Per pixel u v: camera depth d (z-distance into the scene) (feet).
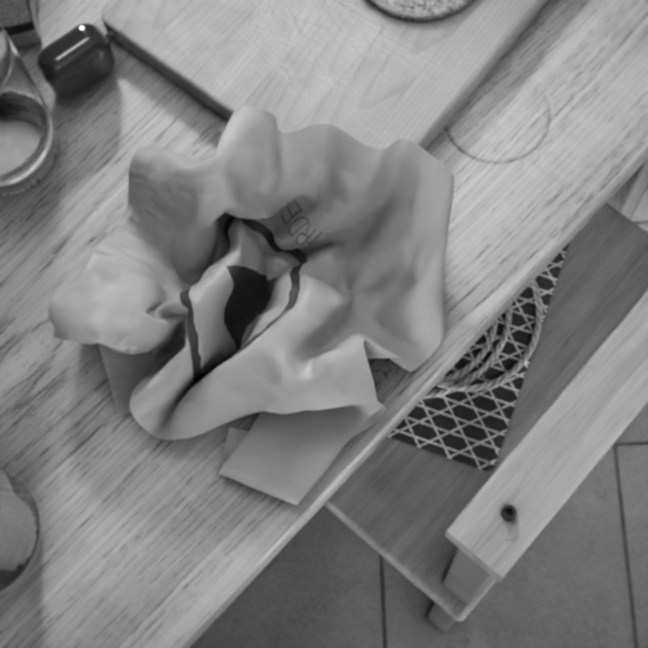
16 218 2.675
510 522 2.107
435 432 3.468
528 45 2.745
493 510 2.115
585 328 3.548
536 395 3.491
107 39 2.667
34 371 2.560
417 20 2.692
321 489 2.447
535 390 3.496
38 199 2.687
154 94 2.756
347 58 2.677
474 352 3.538
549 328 3.553
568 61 2.726
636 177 4.056
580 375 2.184
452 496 3.412
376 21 2.703
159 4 2.747
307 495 2.445
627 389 2.171
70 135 2.734
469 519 2.112
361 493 3.428
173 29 2.724
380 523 3.398
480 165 2.656
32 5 2.807
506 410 3.478
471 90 2.687
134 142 2.720
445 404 3.493
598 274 3.599
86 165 2.708
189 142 2.712
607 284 3.587
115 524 2.447
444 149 2.673
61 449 2.502
